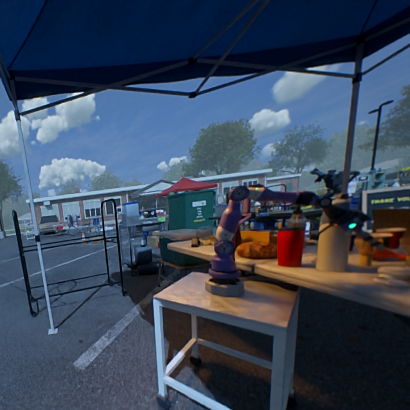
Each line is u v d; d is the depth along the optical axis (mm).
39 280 3964
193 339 1335
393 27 1577
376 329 1494
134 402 1173
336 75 1779
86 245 8084
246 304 812
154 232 8351
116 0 1312
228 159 32611
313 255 1024
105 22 1408
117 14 1374
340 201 757
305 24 1606
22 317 2455
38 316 2425
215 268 935
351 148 1898
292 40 1712
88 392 1280
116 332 1888
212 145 33371
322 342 1437
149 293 2666
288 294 847
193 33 1549
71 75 1692
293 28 1614
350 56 1805
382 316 1626
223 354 1447
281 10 1470
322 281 745
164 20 1437
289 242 887
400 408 965
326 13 1555
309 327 1610
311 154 31866
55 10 1323
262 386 1167
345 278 730
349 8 1552
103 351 1648
